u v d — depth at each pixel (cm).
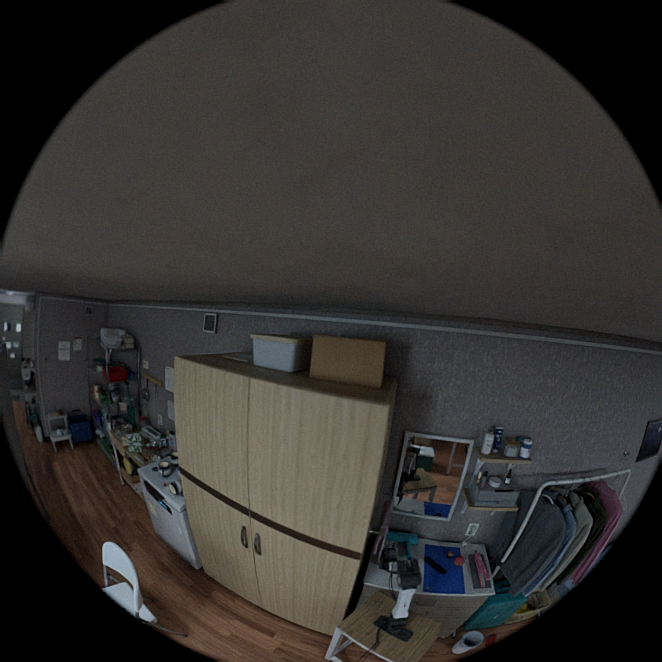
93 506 116.2
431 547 104.3
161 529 123.8
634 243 12.2
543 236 21.6
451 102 9.2
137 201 21.7
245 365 114.2
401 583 55.6
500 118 9.0
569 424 90.1
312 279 67.5
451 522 109.9
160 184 19.1
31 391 137.5
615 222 11.9
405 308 111.3
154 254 46.4
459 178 16.7
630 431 66.8
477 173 15.3
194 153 15.2
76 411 215.2
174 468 150.4
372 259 43.7
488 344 111.5
